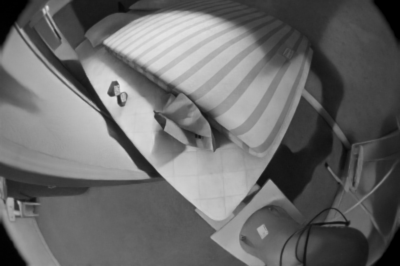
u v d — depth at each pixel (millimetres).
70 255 432
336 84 655
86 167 144
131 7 752
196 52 380
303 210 734
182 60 367
